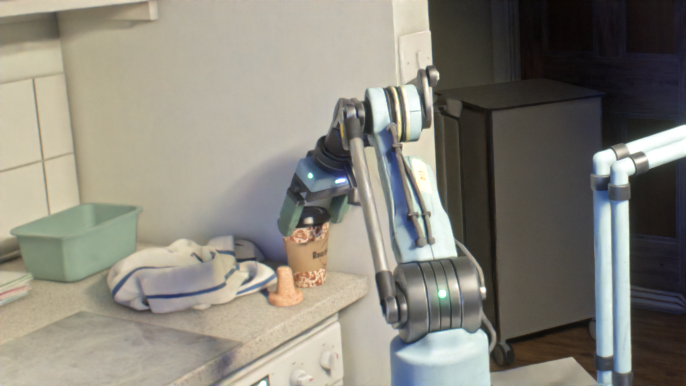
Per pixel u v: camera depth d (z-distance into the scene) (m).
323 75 1.665
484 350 1.046
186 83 1.797
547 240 3.468
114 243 1.770
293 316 1.529
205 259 1.609
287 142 1.722
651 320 3.796
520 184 3.384
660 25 3.802
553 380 1.335
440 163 3.397
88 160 1.939
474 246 3.512
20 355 1.414
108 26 1.854
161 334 1.472
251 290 1.623
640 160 1.044
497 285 3.391
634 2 3.830
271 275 1.638
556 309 3.527
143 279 1.536
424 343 1.022
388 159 1.138
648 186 3.937
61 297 1.637
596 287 1.107
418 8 1.649
